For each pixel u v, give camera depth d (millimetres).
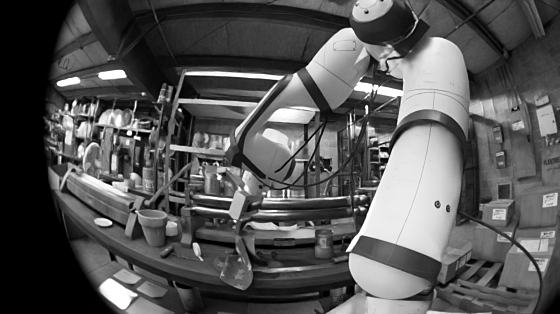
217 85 1400
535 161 1501
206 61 2357
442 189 160
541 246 348
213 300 613
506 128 2264
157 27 1428
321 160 4221
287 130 4302
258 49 2341
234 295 821
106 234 177
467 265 993
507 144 2219
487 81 2687
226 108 1309
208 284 331
